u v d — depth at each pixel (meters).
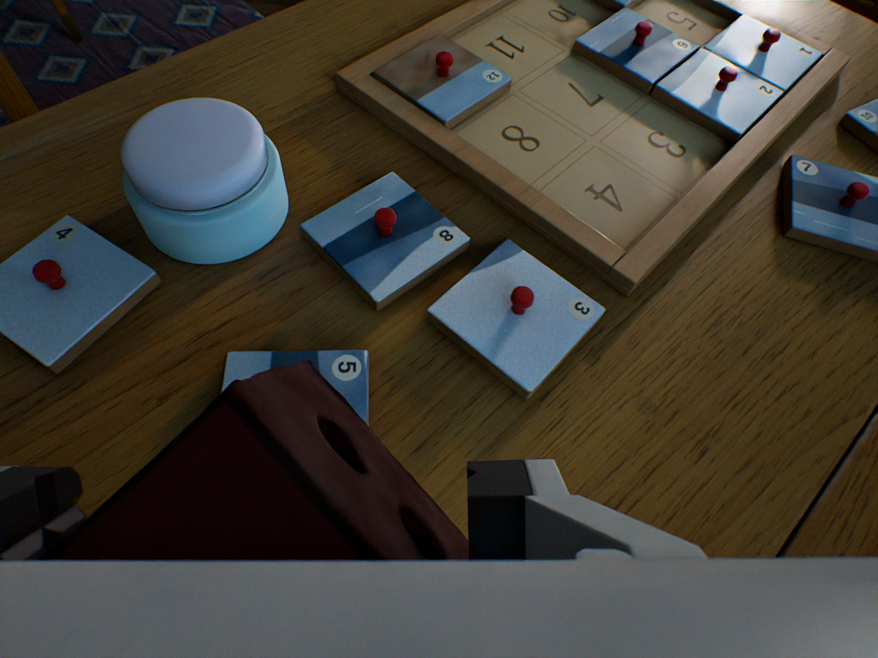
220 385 0.241
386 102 0.321
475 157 0.303
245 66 0.348
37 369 0.239
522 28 0.379
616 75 0.358
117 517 0.072
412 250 0.272
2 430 0.224
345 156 0.314
